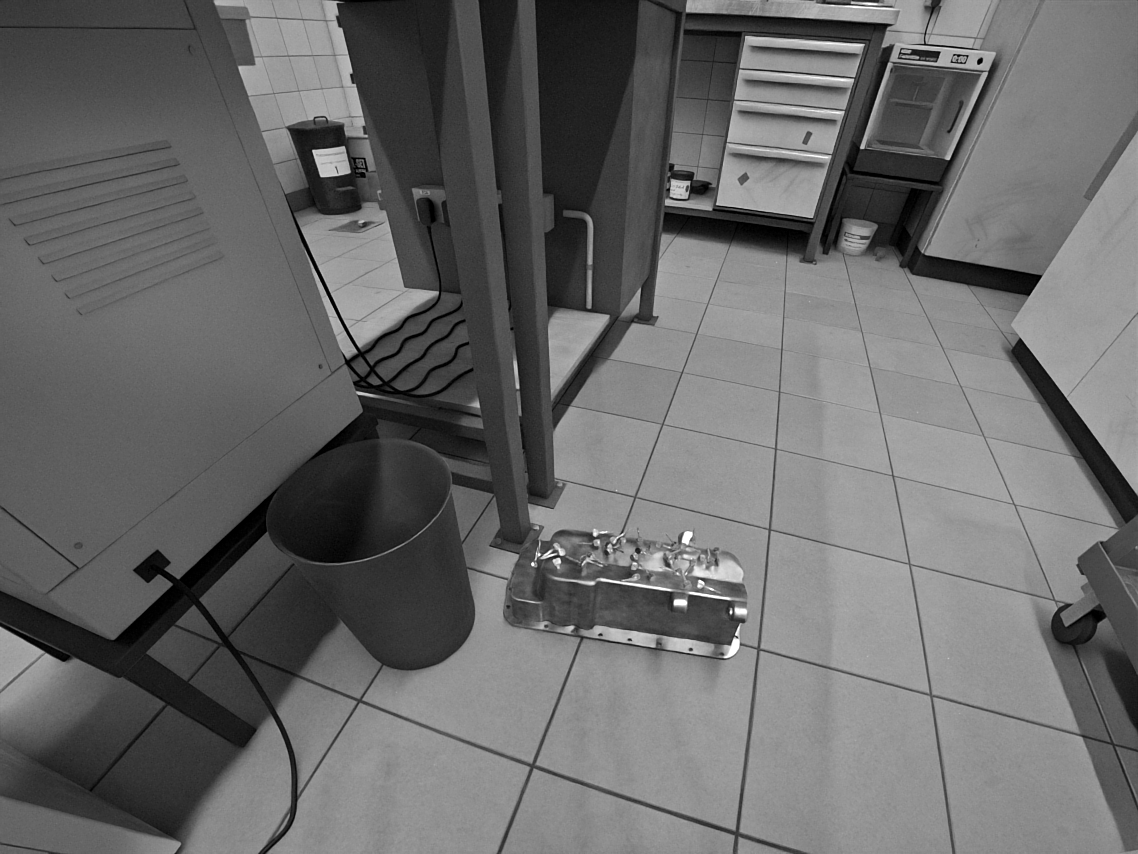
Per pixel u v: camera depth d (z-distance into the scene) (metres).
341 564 0.513
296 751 0.661
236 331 0.512
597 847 0.596
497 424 0.725
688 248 2.294
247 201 0.482
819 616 0.846
